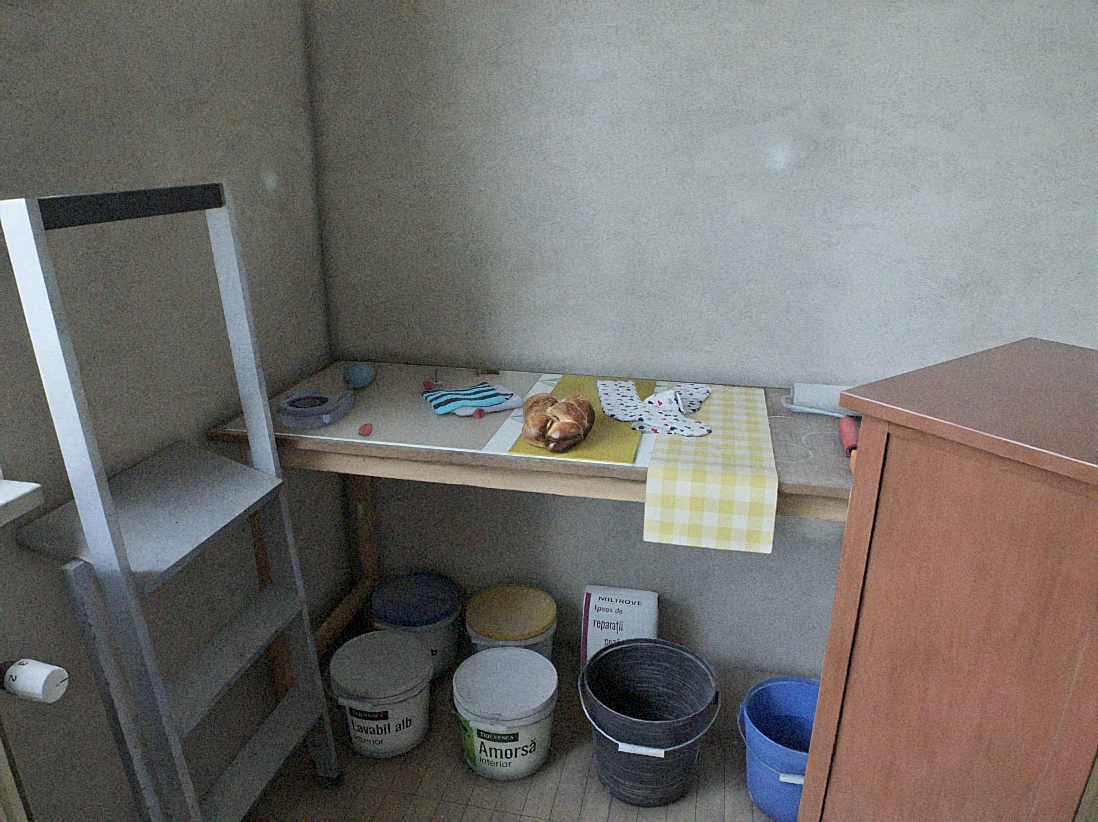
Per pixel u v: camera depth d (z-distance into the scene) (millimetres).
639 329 1819
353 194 1862
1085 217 1538
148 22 1270
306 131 1802
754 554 1943
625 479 1375
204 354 1500
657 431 1485
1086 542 575
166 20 1312
